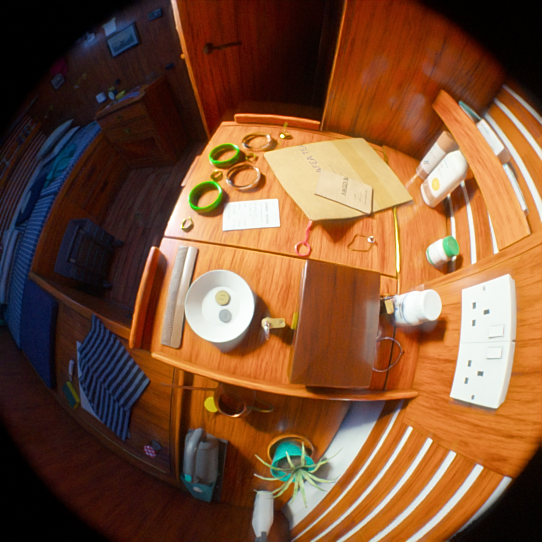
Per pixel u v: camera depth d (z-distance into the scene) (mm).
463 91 136
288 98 717
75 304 485
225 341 277
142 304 290
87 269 847
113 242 1091
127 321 621
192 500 319
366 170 381
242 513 315
